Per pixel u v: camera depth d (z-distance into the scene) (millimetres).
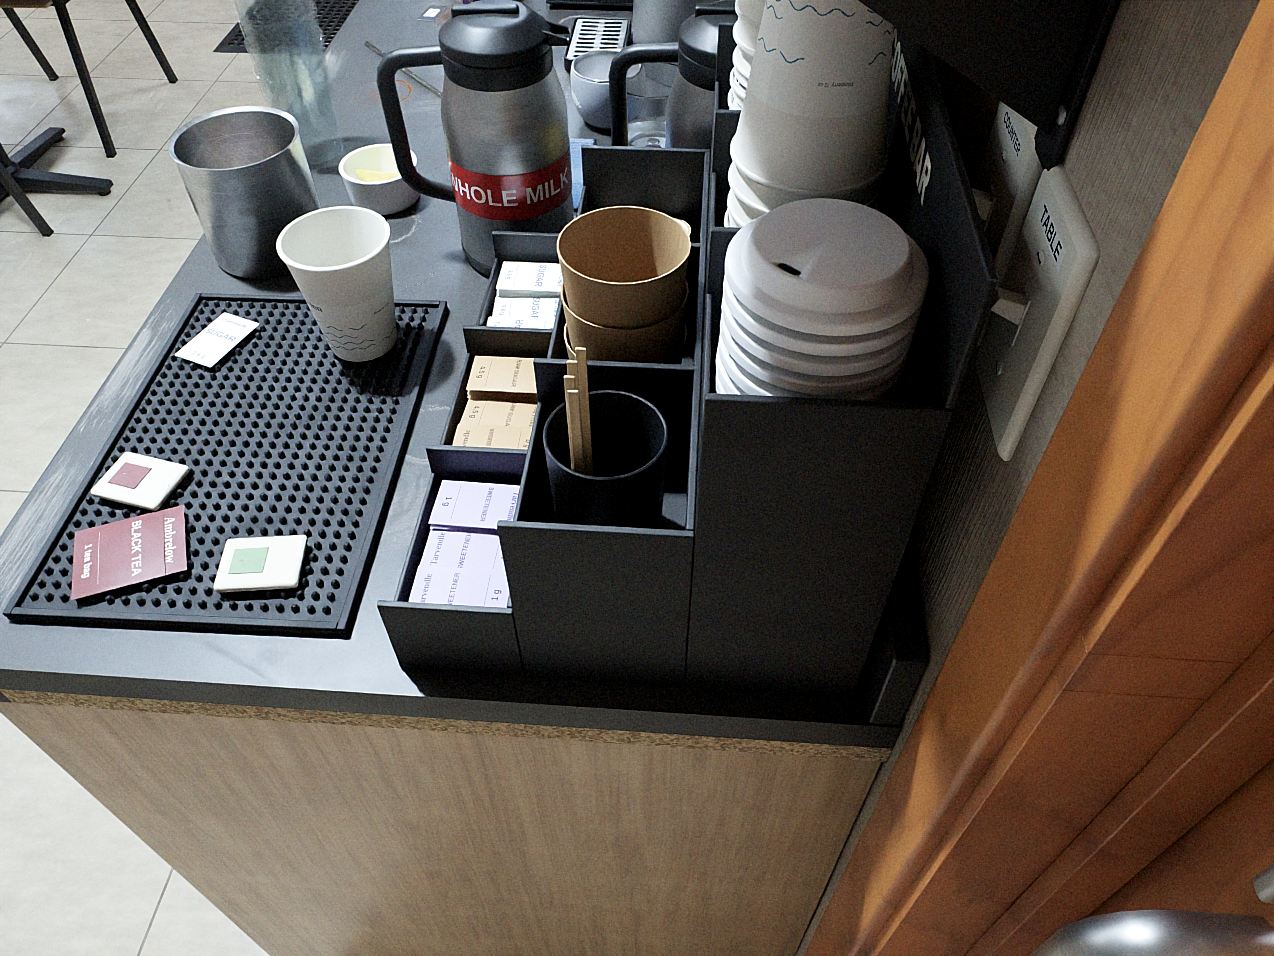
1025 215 414
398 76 1183
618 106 819
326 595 650
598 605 541
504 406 718
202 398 784
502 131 780
